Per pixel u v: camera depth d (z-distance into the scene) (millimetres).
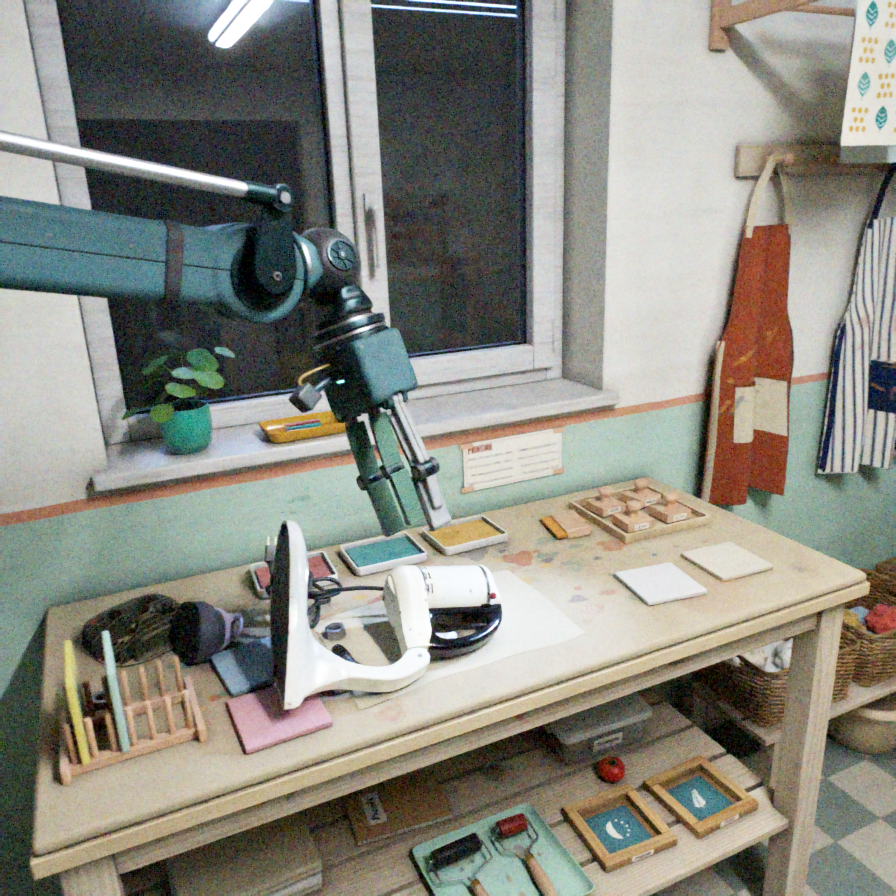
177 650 1234
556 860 1527
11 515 1351
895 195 2076
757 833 1578
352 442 910
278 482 1546
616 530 1597
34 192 1237
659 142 1714
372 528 1665
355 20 1518
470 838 1528
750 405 1929
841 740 2238
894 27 1487
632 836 1581
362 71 1549
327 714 1066
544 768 1781
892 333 2125
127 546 1452
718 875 1833
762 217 1898
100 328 1491
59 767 998
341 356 847
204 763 995
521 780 1747
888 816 1985
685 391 1943
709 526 1643
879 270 2042
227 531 1528
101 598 1435
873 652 2012
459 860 1536
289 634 1052
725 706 1999
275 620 1195
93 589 1446
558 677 1155
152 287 710
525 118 1763
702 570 1453
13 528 1358
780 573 1430
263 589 1403
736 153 1806
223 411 1635
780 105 1829
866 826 1957
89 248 667
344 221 1637
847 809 2013
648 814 1610
